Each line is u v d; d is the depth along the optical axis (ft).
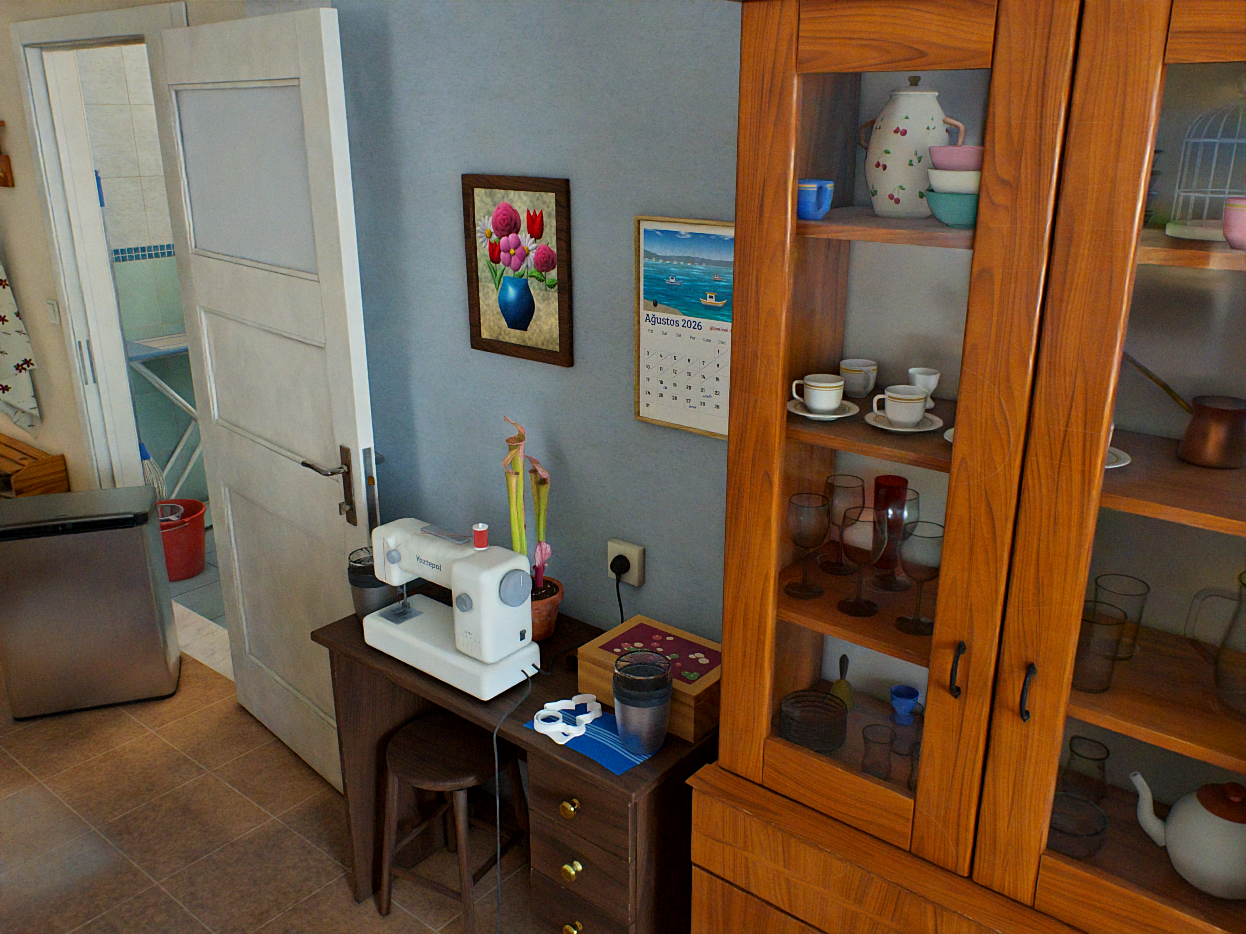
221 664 11.914
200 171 8.915
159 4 9.191
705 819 5.514
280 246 8.155
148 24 9.378
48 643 10.663
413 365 8.265
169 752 10.300
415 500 8.700
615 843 6.018
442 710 8.608
